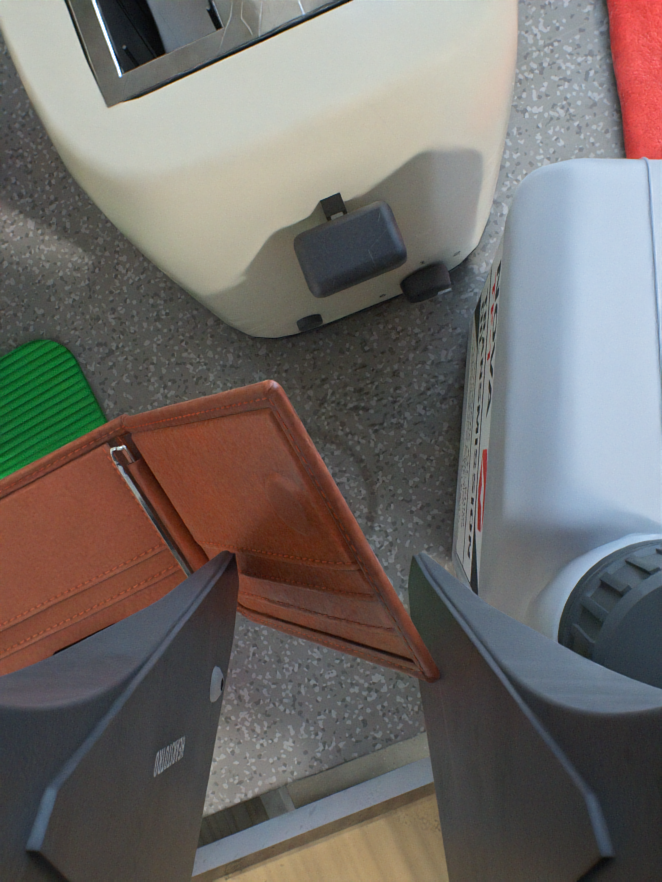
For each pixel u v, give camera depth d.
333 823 0.357
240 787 0.388
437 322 0.380
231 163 0.204
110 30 0.212
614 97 0.371
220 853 0.387
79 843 0.062
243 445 0.117
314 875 0.346
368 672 0.380
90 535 0.173
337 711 0.382
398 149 0.216
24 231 0.415
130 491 0.170
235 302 0.299
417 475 0.380
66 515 0.172
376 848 0.342
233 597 0.143
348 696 0.381
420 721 0.376
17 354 0.409
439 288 0.339
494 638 0.092
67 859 0.060
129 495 0.170
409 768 0.387
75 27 0.341
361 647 0.130
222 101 0.202
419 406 0.380
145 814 0.084
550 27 0.377
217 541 0.152
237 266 0.256
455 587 0.117
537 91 0.377
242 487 0.127
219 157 0.202
